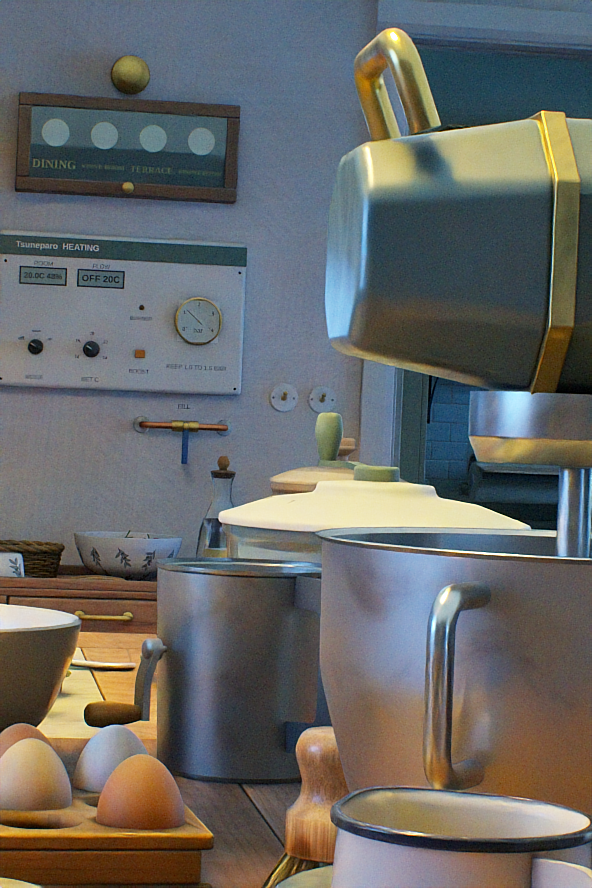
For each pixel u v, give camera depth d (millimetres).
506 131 853
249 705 1396
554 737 797
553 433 850
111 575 4799
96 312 4998
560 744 797
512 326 836
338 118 5120
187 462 5014
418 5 5126
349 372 5135
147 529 5075
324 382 5127
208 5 5071
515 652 797
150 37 5053
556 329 831
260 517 1732
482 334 840
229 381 5045
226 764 1399
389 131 908
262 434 5109
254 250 5097
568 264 831
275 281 5106
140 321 5013
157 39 5055
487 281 833
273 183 5101
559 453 851
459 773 783
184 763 1412
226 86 5080
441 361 852
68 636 1396
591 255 833
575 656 793
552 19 5173
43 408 5035
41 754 1108
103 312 5001
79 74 5031
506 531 992
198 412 5086
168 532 5082
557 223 830
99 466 5056
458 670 806
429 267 834
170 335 5024
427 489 1789
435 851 611
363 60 882
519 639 797
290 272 5111
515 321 835
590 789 801
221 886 1090
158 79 5057
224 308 5040
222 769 1399
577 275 833
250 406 5103
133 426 5065
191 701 1407
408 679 819
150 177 5012
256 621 1393
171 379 5026
